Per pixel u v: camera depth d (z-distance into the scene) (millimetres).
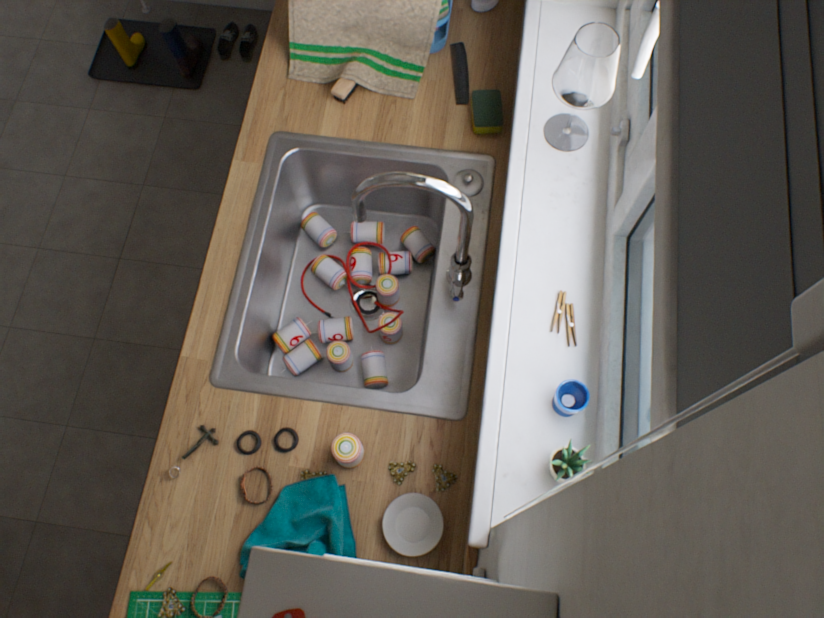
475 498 1003
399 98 1544
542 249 1140
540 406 1048
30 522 2107
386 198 1636
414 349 1567
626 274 1060
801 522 173
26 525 2104
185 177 2527
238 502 1241
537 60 1276
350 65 1530
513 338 1087
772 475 191
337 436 1204
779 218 303
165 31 2510
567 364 1070
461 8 1631
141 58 2718
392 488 1245
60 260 2418
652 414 421
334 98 1547
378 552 1207
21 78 2698
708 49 430
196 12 2799
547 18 1310
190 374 1327
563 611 436
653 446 299
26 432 2205
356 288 1623
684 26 489
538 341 1084
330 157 1516
